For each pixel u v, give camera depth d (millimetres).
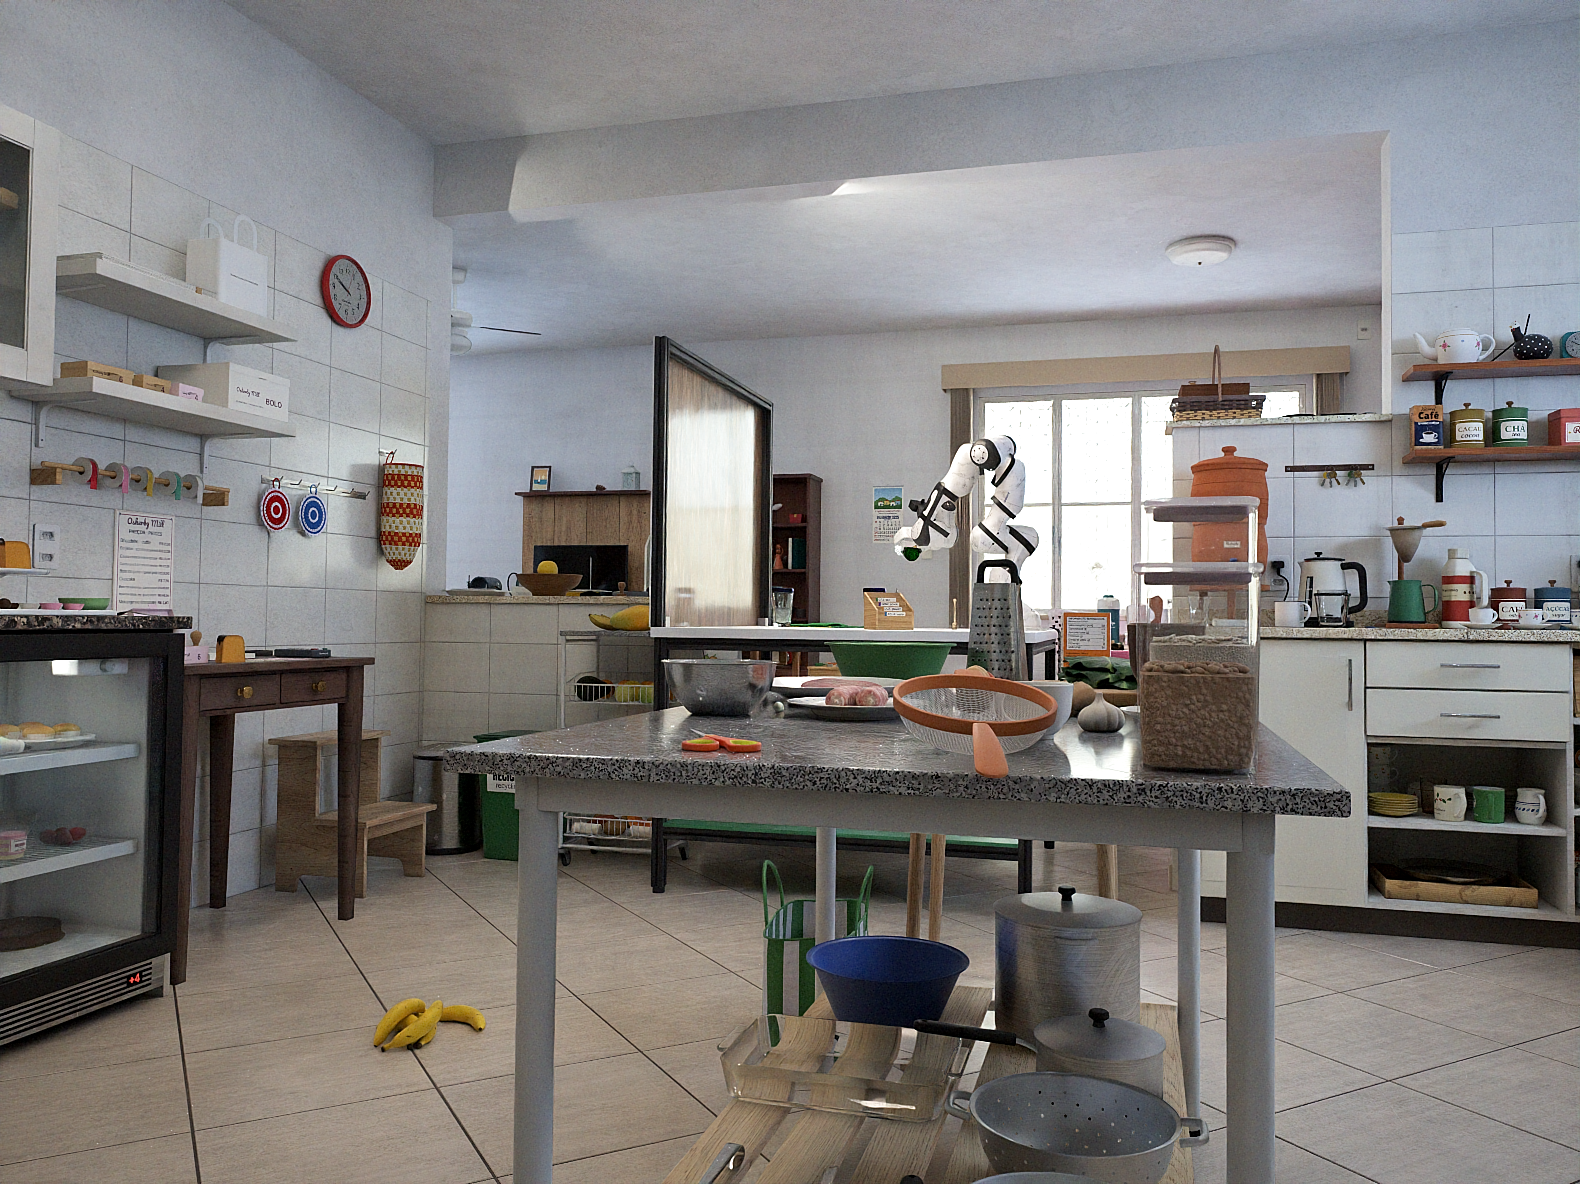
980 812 1054
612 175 4723
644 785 1141
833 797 1091
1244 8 3776
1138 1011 1942
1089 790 981
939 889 2691
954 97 4361
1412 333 3921
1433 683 3440
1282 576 3981
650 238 6129
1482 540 3846
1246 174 5170
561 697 4346
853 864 4450
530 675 4748
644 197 4682
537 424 8748
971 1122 1625
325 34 4010
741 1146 1477
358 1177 1932
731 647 3906
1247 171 5135
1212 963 3203
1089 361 7555
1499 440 3731
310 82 4203
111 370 3099
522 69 4251
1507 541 3826
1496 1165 2019
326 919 3570
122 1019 2670
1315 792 935
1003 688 1252
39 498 3164
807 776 1046
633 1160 2003
